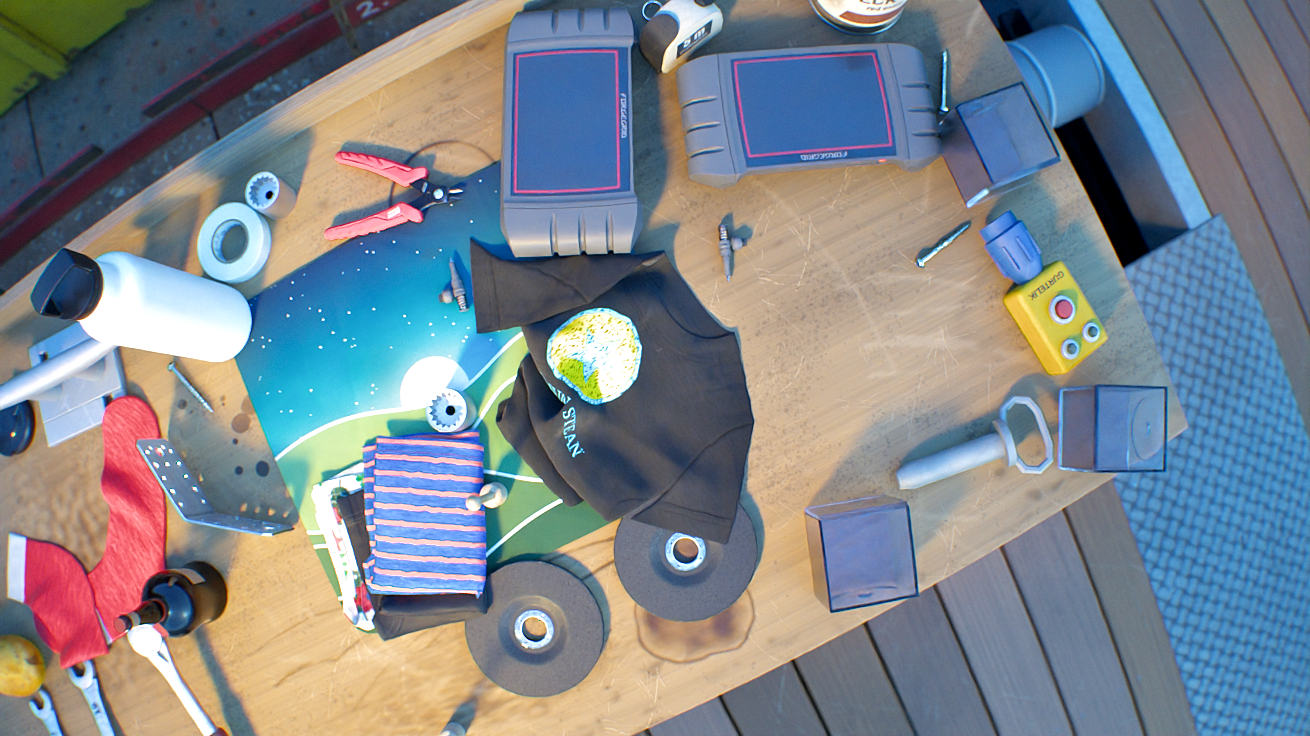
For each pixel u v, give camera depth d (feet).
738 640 2.590
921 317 2.632
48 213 5.472
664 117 2.661
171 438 2.618
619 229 2.501
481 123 2.661
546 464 2.563
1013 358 2.627
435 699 2.582
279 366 2.615
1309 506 5.194
